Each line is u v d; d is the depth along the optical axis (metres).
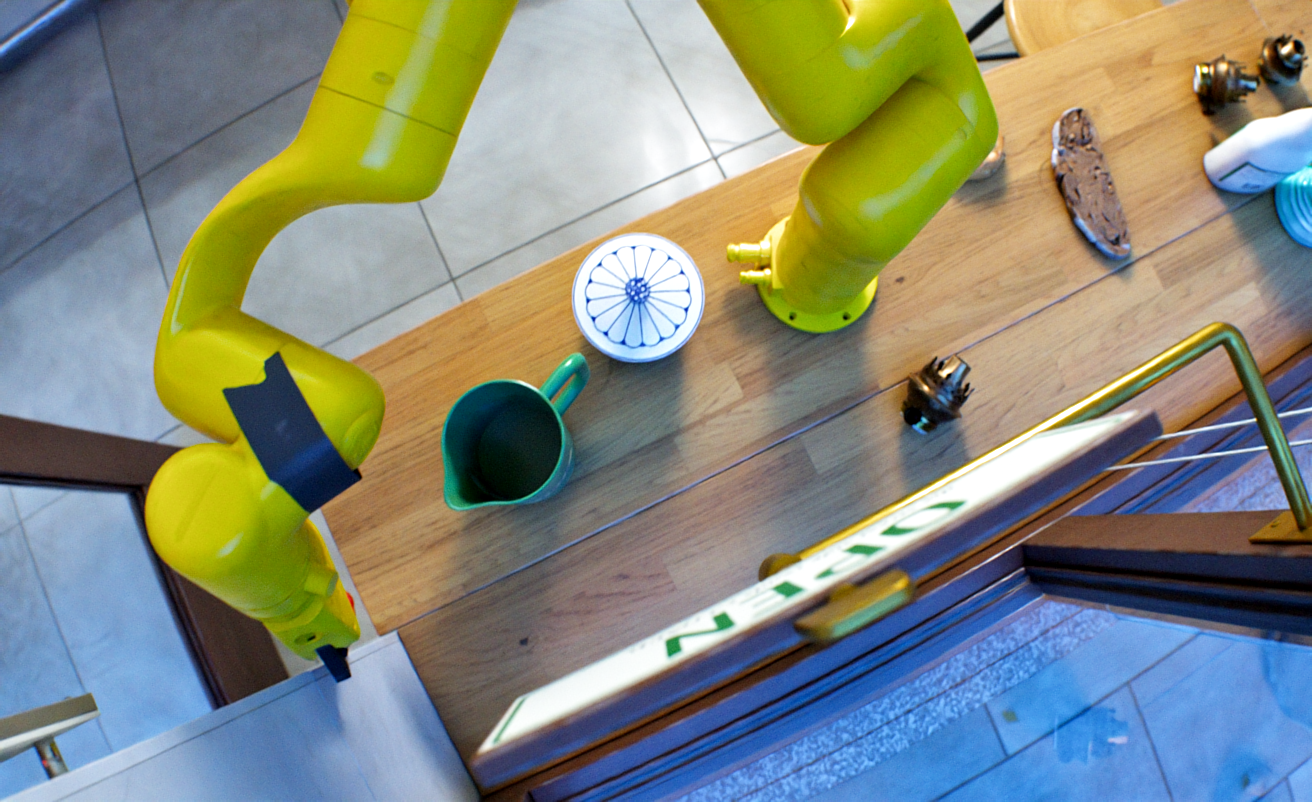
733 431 0.950
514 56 1.850
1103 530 0.761
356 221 1.805
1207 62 1.016
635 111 1.845
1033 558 0.874
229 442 0.490
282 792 0.520
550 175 1.826
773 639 0.315
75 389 1.751
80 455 1.263
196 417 0.486
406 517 0.930
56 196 1.791
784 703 0.864
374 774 0.678
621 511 0.938
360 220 1.805
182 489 0.452
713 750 0.829
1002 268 0.976
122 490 1.386
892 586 0.283
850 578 0.319
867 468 0.950
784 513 0.943
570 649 0.923
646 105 1.847
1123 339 0.974
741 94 1.856
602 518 0.937
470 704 0.914
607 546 0.934
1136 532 0.695
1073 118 0.984
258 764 0.510
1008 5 1.286
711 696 0.909
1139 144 0.999
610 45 1.858
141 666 1.699
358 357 0.945
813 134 0.628
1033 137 0.994
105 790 0.350
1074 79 1.004
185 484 0.453
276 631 0.572
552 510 0.936
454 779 0.857
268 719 0.554
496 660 0.919
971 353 0.966
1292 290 0.989
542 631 0.924
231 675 1.463
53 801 0.309
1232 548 0.528
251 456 0.471
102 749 1.675
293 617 0.576
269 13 1.847
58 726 0.441
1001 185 0.986
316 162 0.449
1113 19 1.289
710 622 0.374
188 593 1.445
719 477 0.945
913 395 0.914
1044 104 0.999
